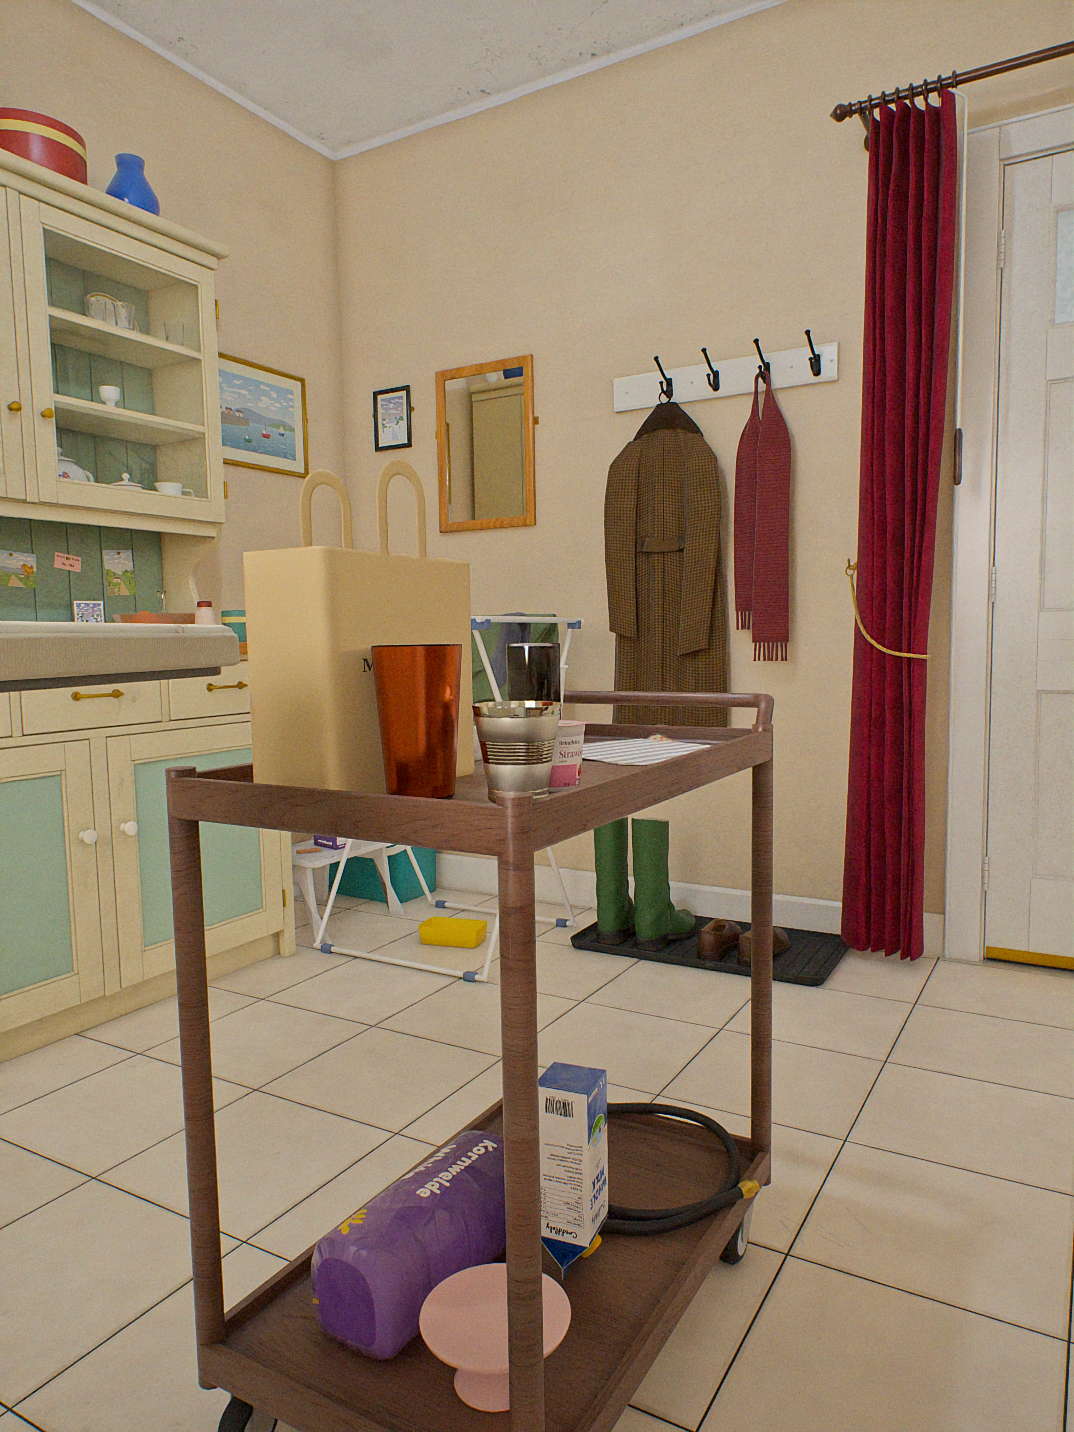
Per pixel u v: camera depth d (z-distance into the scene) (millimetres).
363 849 2960
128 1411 1116
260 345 3163
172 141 2846
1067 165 2326
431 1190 1112
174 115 2849
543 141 3014
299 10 2644
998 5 2367
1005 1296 1283
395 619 978
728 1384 1140
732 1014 2248
